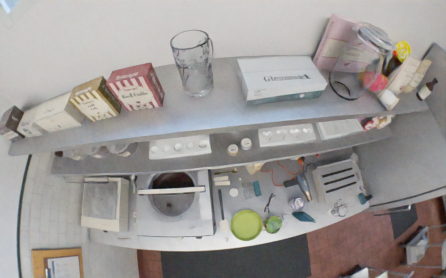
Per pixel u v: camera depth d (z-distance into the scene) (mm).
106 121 405
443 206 1240
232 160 677
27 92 405
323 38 396
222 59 503
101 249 947
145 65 334
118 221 836
